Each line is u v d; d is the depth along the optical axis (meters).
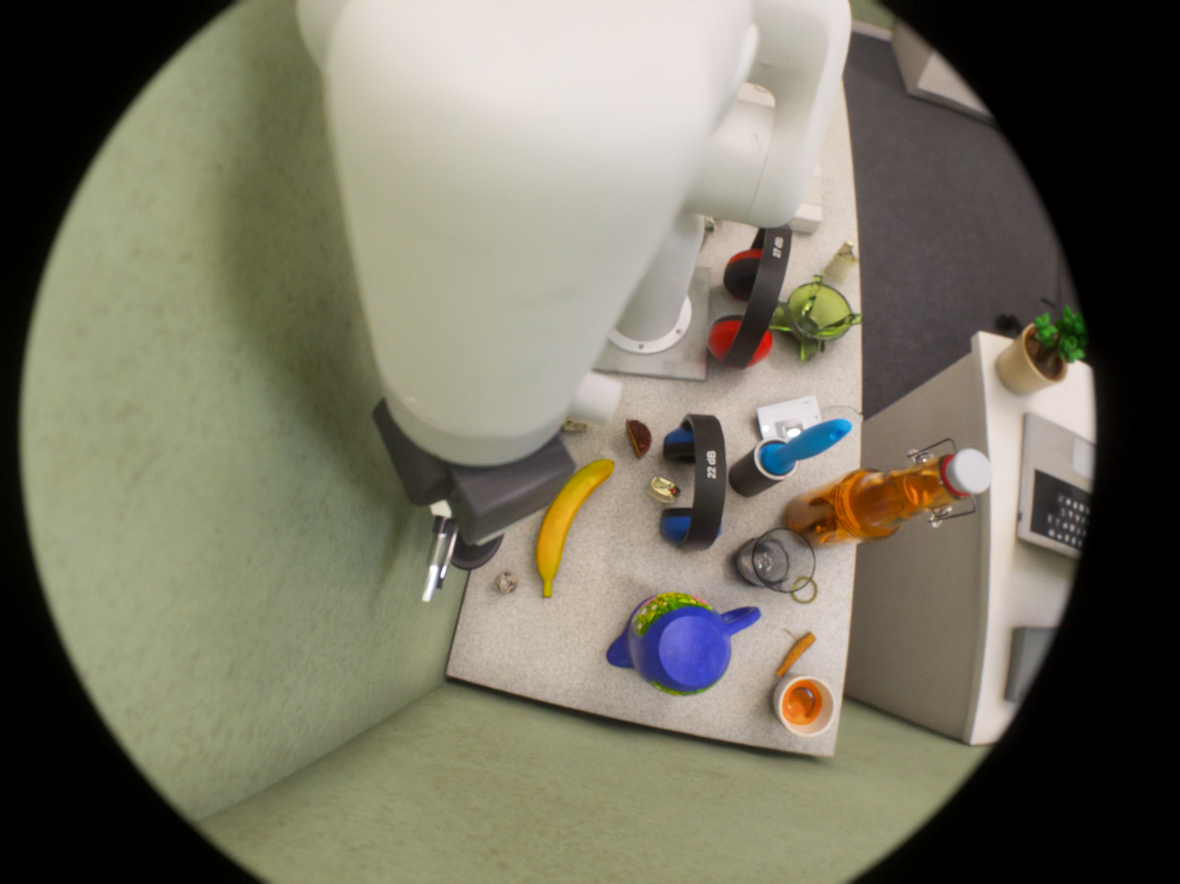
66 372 0.110
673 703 0.497
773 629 0.511
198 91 0.129
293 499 0.226
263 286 0.182
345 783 0.257
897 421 1.017
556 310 0.095
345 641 0.297
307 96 0.179
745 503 0.556
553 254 0.079
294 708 0.247
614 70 0.064
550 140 0.063
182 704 0.166
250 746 0.211
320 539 0.254
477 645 0.533
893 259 1.628
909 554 0.881
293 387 0.212
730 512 0.554
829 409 0.582
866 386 1.491
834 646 0.498
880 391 1.481
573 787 0.327
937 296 1.568
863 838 0.281
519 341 0.102
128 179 0.115
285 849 0.177
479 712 0.455
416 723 0.386
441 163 0.065
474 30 0.060
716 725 0.486
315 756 0.274
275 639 0.225
